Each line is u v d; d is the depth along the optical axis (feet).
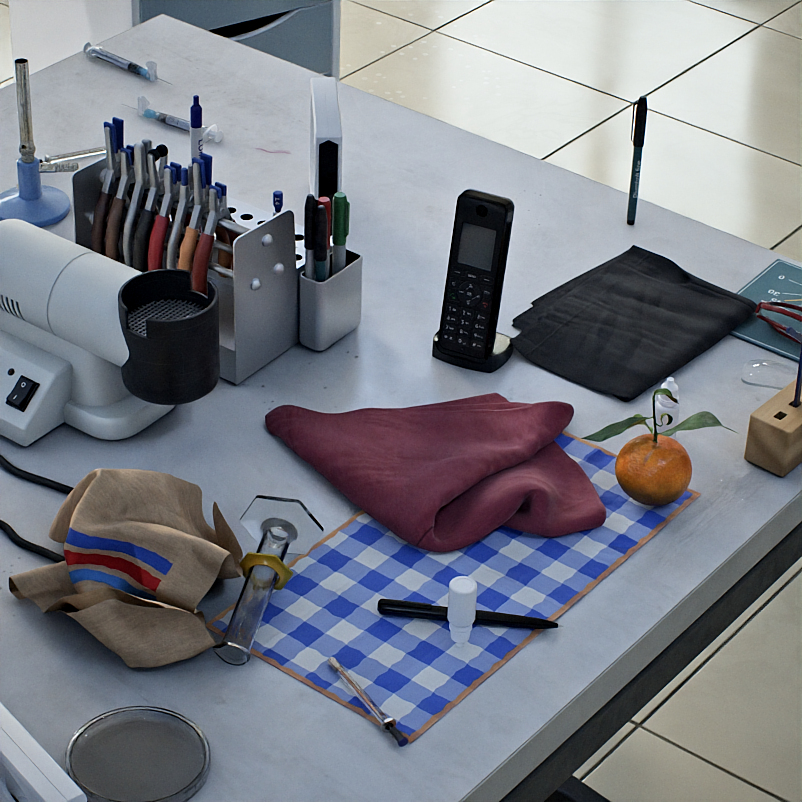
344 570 5.590
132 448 5.997
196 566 5.307
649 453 5.741
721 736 8.706
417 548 5.669
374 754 5.051
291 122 7.571
